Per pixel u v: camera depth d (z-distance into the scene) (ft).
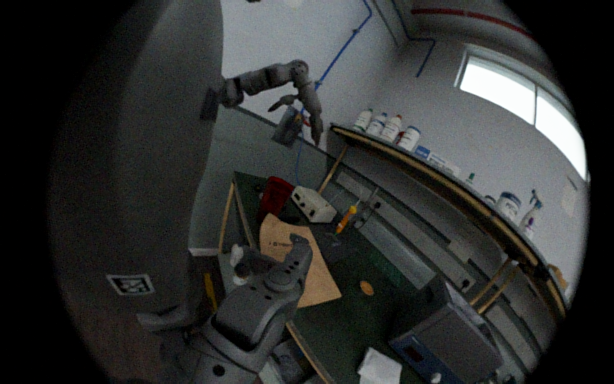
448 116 1.779
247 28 0.911
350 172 3.400
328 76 2.091
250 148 2.223
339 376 0.454
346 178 3.305
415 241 2.087
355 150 3.356
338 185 3.613
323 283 1.141
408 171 2.228
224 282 2.291
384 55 2.216
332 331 0.752
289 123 2.291
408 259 2.219
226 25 0.733
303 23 1.171
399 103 2.550
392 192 2.631
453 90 1.593
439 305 0.606
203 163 0.236
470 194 1.060
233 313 0.242
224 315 0.235
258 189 1.987
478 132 1.365
